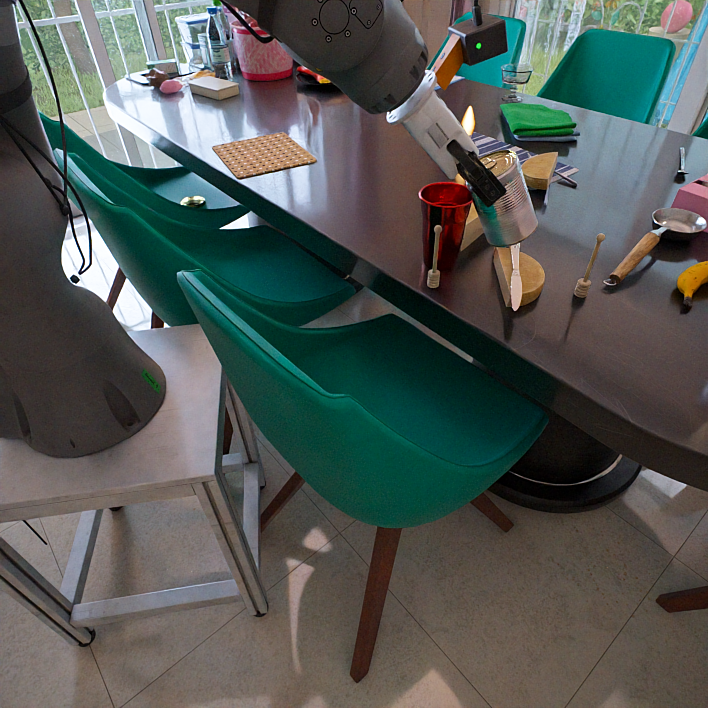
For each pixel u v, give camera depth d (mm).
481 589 1192
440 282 843
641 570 1217
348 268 958
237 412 1180
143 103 1631
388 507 702
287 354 1036
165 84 1683
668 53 1671
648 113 1703
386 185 1131
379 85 539
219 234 1491
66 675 1077
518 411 1013
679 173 1128
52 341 676
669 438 595
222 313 614
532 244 928
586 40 1856
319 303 1241
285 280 1383
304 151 1282
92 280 2205
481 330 750
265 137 1363
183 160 1366
